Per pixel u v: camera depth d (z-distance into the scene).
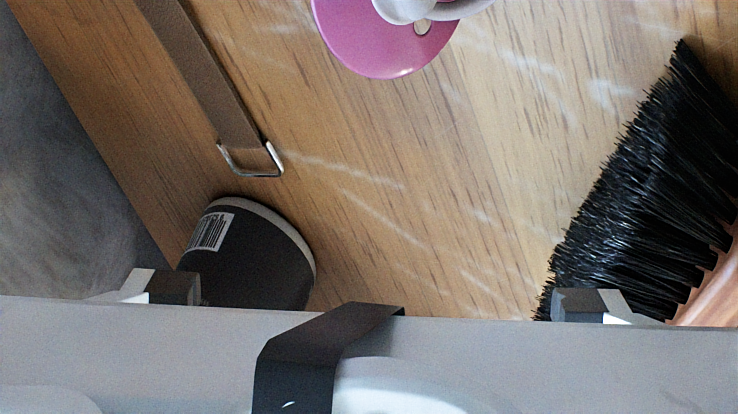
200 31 0.336
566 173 0.314
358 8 0.258
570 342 0.182
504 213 0.338
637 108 0.285
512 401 0.161
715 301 0.257
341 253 0.392
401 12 0.257
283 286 0.382
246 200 0.389
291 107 0.346
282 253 0.383
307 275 0.393
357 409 0.129
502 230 0.345
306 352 0.133
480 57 0.297
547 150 0.311
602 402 0.161
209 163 0.387
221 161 0.383
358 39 0.261
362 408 0.129
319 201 0.375
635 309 0.276
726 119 0.265
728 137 0.259
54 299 0.192
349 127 0.341
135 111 0.384
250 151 0.372
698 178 0.250
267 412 0.130
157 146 0.394
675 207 0.260
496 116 0.310
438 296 0.385
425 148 0.333
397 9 0.257
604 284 0.277
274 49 0.330
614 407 0.160
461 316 0.388
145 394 0.158
